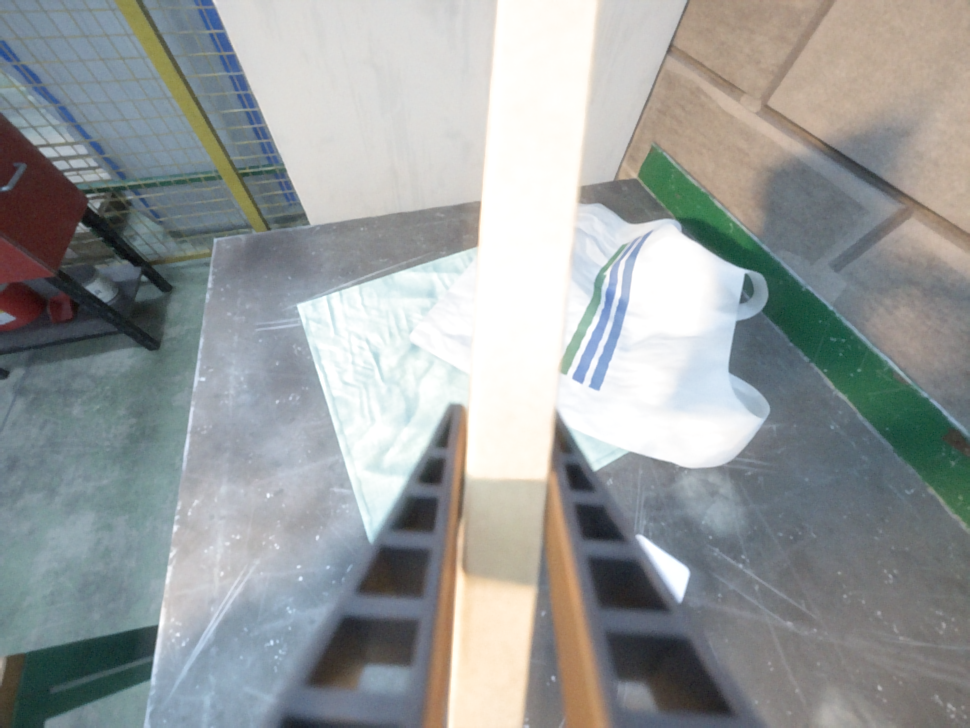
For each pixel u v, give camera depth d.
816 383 0.397
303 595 0.273
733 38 0.421
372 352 0.395
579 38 0.057
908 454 0.346
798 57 0.367
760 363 0.409
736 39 0.418
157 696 0.240
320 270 0.461
